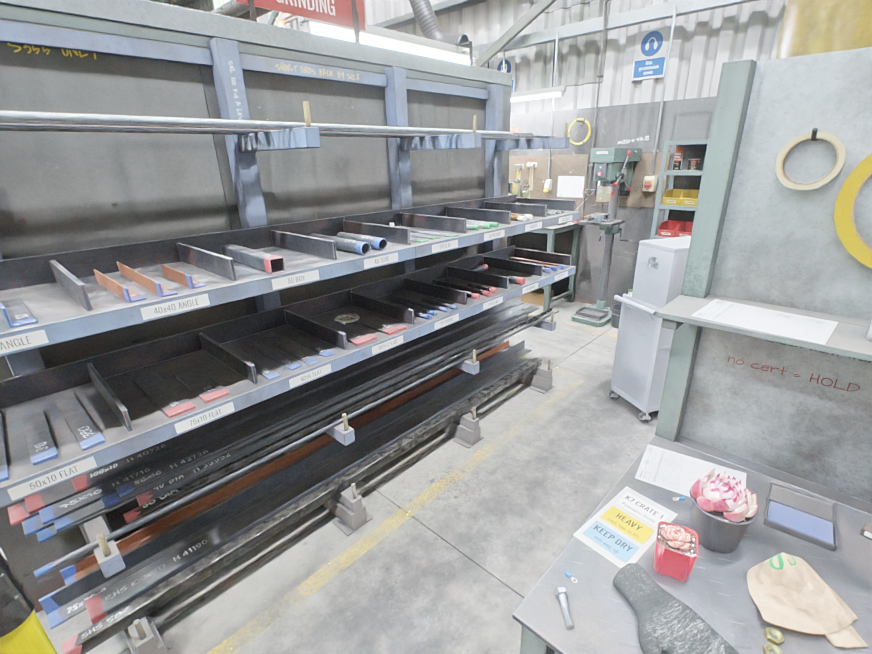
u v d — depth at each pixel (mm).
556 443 2551
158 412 1327
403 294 2432
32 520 1366
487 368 3098
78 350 1542
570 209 2859
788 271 883
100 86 1419
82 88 1388
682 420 1116
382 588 1709
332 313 2155
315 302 2105
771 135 840
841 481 924
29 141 1329
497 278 2503
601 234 4335
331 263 1555
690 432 1114
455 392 2710
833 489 938
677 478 981
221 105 1662
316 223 2010
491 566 1792
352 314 2107
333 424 1827
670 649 625
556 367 3467
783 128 826
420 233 2136
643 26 4027
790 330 781
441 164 2624
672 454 1059
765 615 670
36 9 1274
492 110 2752
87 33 1345
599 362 3535
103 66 1412
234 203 1812
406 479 2291
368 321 2003
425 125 2462
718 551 793
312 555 1859
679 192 3951
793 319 832
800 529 823
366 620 1591
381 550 1877
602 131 4309
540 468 2350
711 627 651
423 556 1844
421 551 1868
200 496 2002
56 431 1241
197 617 1612
